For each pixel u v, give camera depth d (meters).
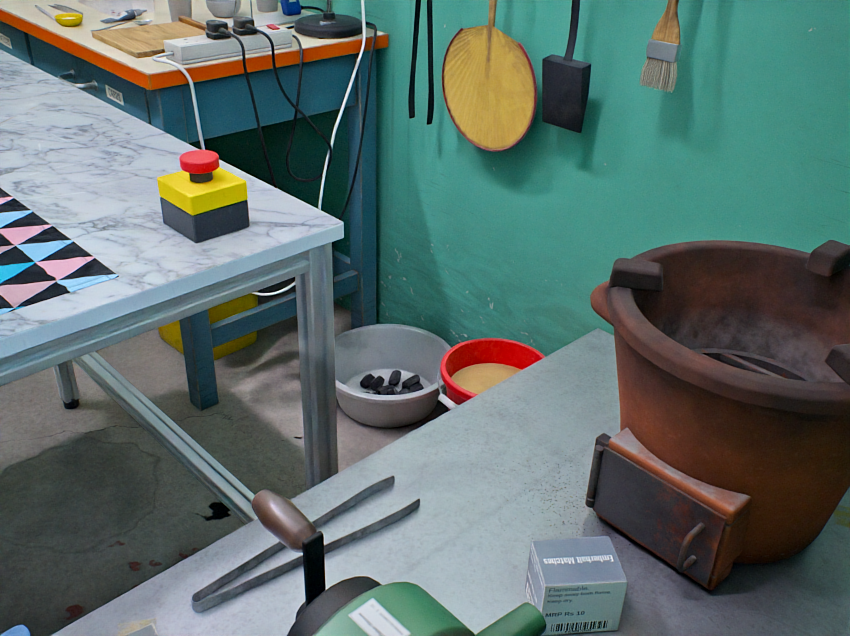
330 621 0.528
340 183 2.131
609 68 1.441
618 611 0.730
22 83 1.363
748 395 0.669
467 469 0.921
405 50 1.795
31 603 1.434
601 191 1.538
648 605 0.769
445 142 1.798
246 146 2.410
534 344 1.802
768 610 0.769
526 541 0.832
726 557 0.765
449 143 1.790
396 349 2.038
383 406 1.807
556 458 0.941
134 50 1.573
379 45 1.808
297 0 1.900
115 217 0.934
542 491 0.894
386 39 1.815
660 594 0.780
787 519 0.765
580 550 0.739
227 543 0.819
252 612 0.750
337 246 2.237
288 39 1.668
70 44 1.678
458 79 1.636
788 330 0.890
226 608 0.753
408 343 2.026
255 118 1.706
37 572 1.491
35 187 0.999
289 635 0.545
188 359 1.847
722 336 0.918
